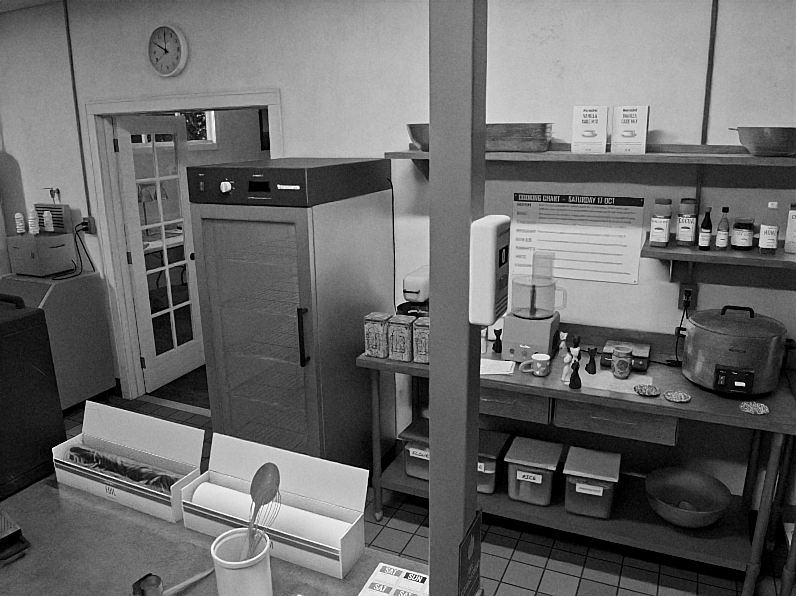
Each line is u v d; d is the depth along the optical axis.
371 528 3.068
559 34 2.732
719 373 2.329
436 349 0.878
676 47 2.548
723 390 2.338
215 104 3.593
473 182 0.802
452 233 0.825
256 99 3.467
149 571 1.473
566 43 2.729
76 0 3.874
